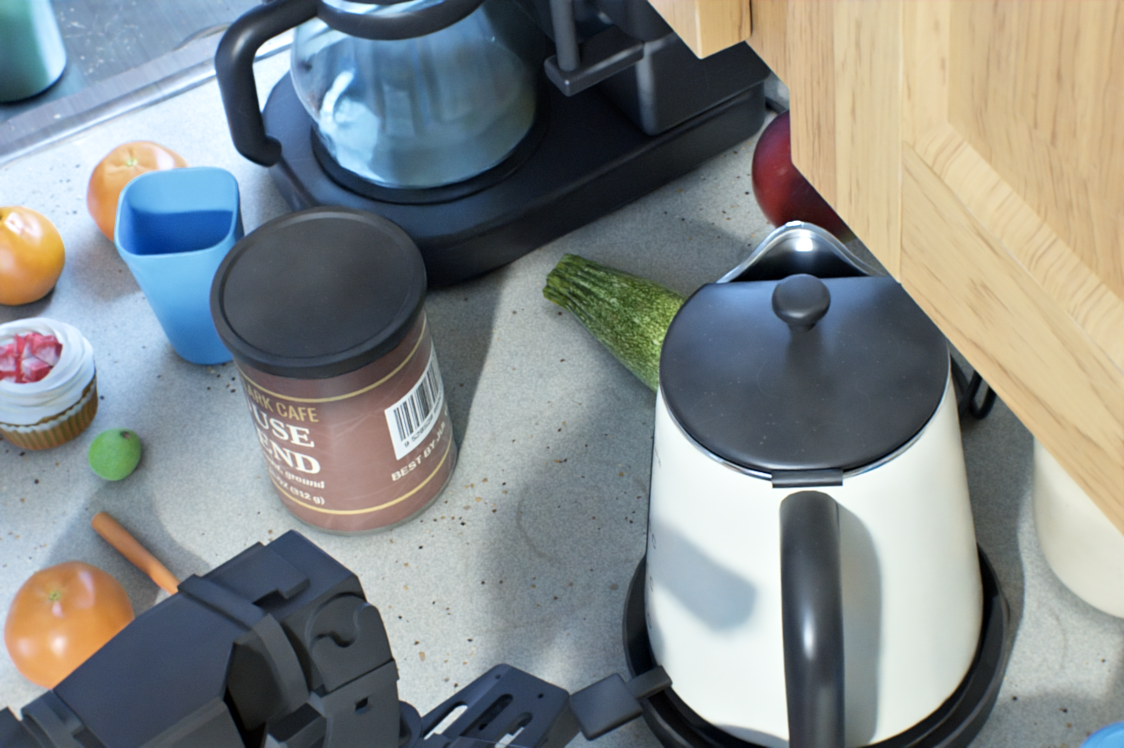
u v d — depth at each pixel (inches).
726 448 37.01
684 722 43.07
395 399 44.81
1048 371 23.31
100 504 48.57
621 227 52.17
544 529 47.02
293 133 52.73
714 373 37.80
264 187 54.13
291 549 33.12
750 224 51.83
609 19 50.04
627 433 48.39
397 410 45.04
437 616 45.92
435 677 45.01
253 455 49.01
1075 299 22.27
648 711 43.16
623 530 46.81
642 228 52.08
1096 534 41.90
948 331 25.15
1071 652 43.94
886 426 36.87
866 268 39.43
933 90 23.42
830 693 36.22
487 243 50.55
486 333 50.55
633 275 49.12
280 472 46.60
